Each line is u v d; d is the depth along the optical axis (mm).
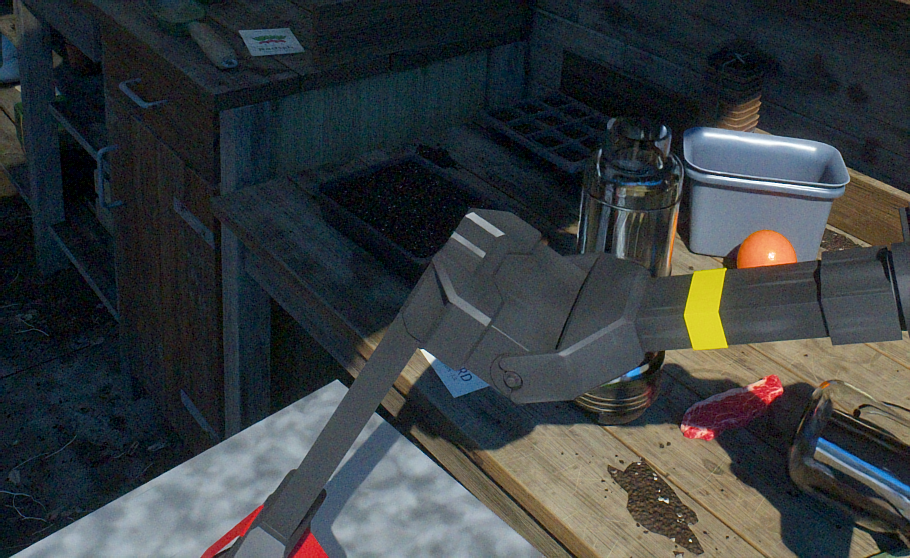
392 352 544
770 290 487
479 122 1608
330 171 1398
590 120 1541
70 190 2463
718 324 482
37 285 2345
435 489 881
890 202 1300
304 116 1557
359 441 929
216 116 1453
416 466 905
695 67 1555
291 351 1677
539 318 514
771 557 819
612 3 1668
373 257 1198
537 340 499
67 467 1825
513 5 1767
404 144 1506
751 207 1231
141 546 797
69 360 2106
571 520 837
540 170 1462
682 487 885
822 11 1369
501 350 494
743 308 478
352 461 904
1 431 1896
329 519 839
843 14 1345
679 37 1570
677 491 879
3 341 2139
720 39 1509
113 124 1784
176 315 1692
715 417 961
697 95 1561
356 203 1240
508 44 1789
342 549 811
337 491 869
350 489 873
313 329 1175
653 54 1620
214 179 1481
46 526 1696
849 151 1372
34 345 2137
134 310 1860
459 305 488
